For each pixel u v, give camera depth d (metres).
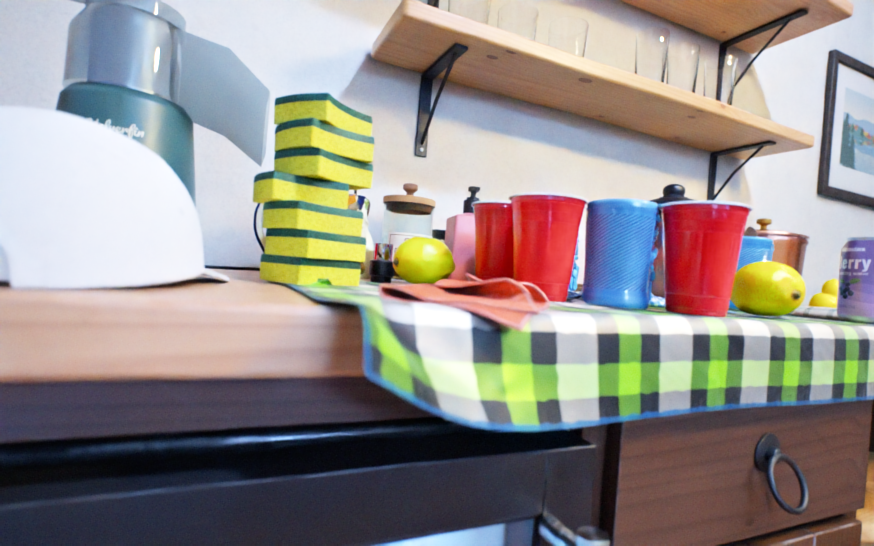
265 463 0.303
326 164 0.475
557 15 1.077
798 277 0.583
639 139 1.196
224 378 0.302
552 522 0.361
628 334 0.393
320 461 0.313
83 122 0.300
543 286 0.535
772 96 1.413
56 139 0.270
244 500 0.277
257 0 0.814
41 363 0.235
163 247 0.307
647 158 1.210
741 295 0.614
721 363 0.443
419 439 0.369
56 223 0.257
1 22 0.674
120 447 0.305
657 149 1.223
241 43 0.806
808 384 0.503
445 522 0.334
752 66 1.370
